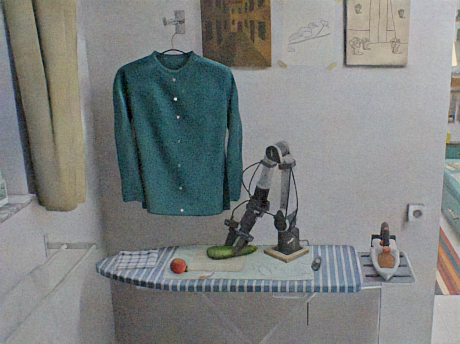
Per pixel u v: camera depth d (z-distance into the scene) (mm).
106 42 2174
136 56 2187
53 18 1596
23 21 1572
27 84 1623
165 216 2373
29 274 1613
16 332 1349
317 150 2286
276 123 2256
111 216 2375
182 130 2125
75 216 2090
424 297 2467
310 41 2164
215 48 2158
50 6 1586
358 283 1981
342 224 2375
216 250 2130
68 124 1685
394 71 2194
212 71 2049
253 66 2176
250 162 2303
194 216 2371
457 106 8841
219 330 2523
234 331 2242
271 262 2140
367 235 2388
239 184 2188
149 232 2394
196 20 2147
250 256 2191
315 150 2286
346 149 2283
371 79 2203
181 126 2121
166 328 2523
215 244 2305
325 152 2288
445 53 2173
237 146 2121
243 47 2156
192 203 2200
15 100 1657
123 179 2169
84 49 2168
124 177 2167
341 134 2266
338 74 2199
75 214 2090
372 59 2164
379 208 2353
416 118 2245
